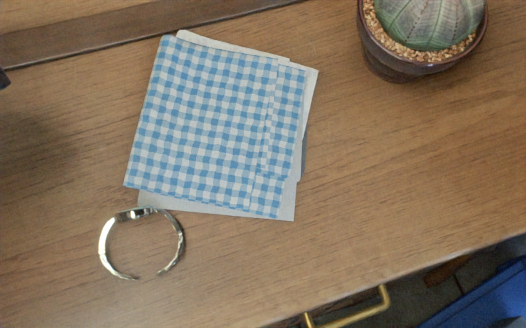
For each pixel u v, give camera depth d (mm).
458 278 1470
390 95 554
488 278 1472
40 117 525
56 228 494
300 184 520
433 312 1437
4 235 490
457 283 1468
